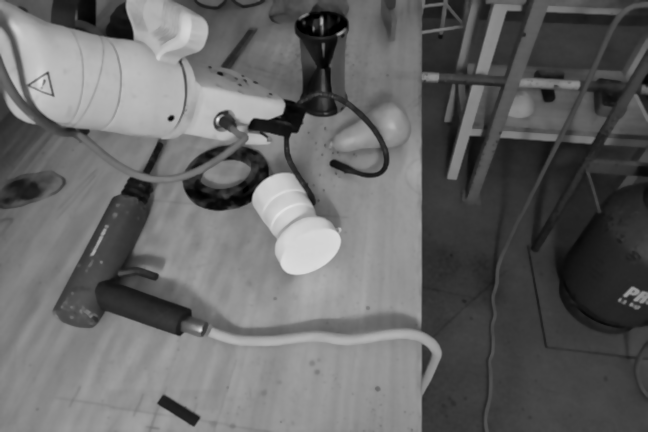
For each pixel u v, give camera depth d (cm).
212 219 60.0
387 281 53.2
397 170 64.8
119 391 45.9
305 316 50.6
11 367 47.9
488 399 124.6
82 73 29.9
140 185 59.2
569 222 164.3
